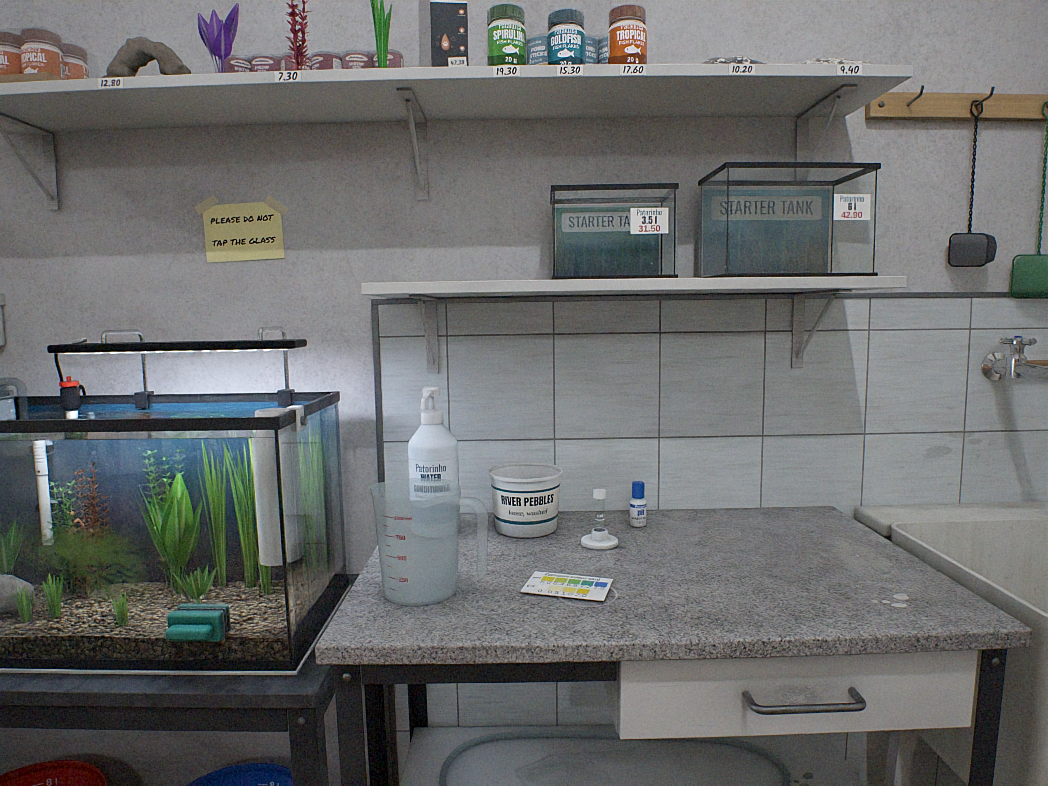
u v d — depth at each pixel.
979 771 0.808
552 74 0.991
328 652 0.767
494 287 1.027
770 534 1.127
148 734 1.351
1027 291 1.251
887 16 1.194
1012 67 1.204
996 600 0.887
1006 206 1.233
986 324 1.251
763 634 0.776
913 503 1.290
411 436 1.274
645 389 1.264
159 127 1.201
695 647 0.767
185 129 1.216
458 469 1.164
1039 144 1.220
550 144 1.220
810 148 1.221
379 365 1.255
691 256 1.243
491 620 0.827
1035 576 1.177
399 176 1.226
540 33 1.198
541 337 1.253
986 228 1.238
